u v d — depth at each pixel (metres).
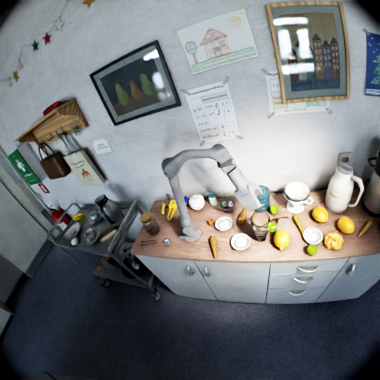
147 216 1.075
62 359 1.264
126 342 1.363
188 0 0.528
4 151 1.576
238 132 0.894
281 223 0.897
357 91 0.564
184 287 1.330
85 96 0.942
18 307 1.919
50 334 1.523
